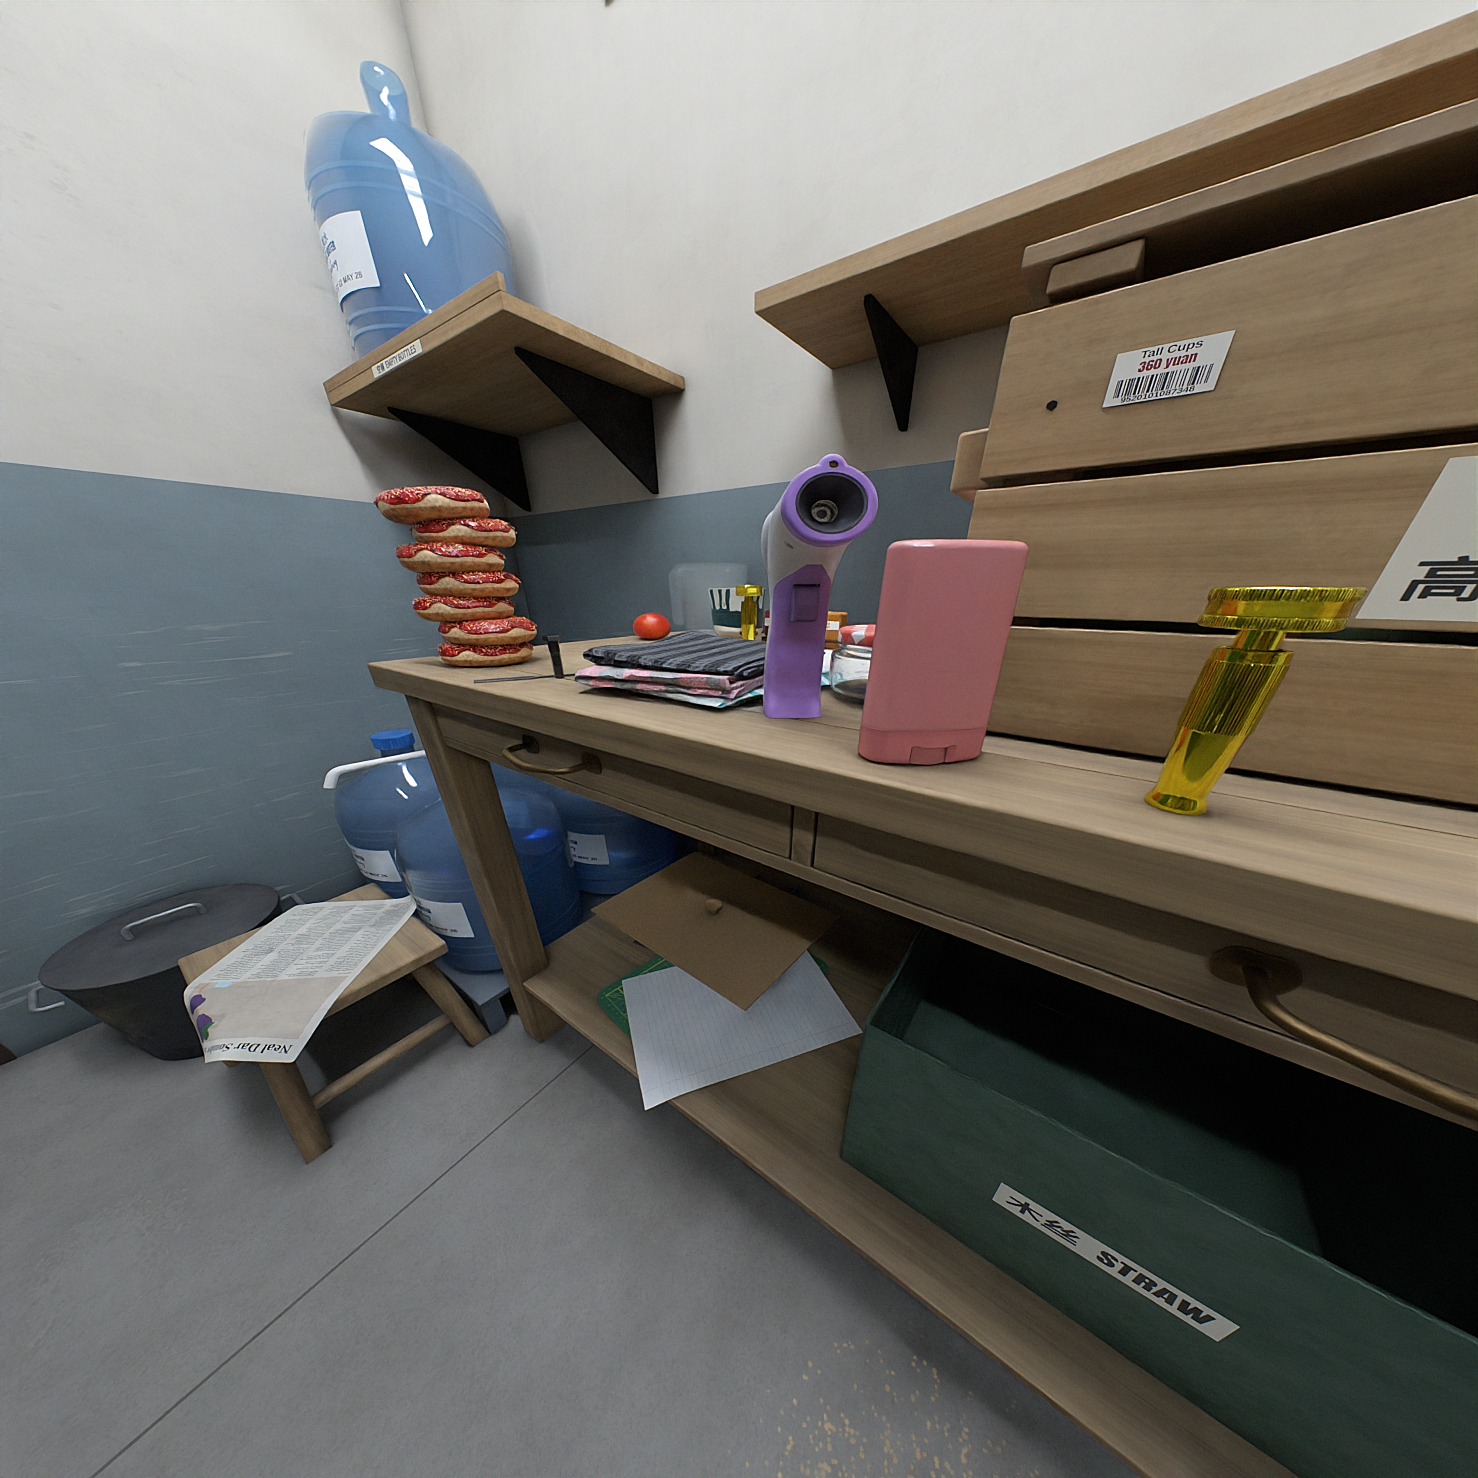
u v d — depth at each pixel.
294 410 0.832
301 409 0.839
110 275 0.661
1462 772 0.182
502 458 1.021
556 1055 0.800
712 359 0.734
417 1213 0.599
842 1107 0.571
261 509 0.835
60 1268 0.550
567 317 0.849
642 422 0.814
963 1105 0.378
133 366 0.695
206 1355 0.488
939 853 0.238
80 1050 0.806
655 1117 0.708
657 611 1.003
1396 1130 0.417
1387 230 0.148
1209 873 0.157
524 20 0.697
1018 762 0.236
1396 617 0.176
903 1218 0.471
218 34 0.673
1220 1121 0.555
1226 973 0.186
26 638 0.689
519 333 0.603
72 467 0.679
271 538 0.854
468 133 0.818
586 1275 0.546
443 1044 0.819
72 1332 0.503
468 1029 0.802
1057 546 0.224
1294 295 0.162
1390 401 0.160
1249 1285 0.297
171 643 0.797
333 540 0.920
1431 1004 0.156
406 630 1.058
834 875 0.286
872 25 0.504
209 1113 0.711
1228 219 0.169
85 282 0.648
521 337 0.612
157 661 0.791
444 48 0.783
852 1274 0.547
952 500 0.629
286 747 0.953
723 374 0.733
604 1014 0.693
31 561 0.675
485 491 1.104
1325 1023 0.175
